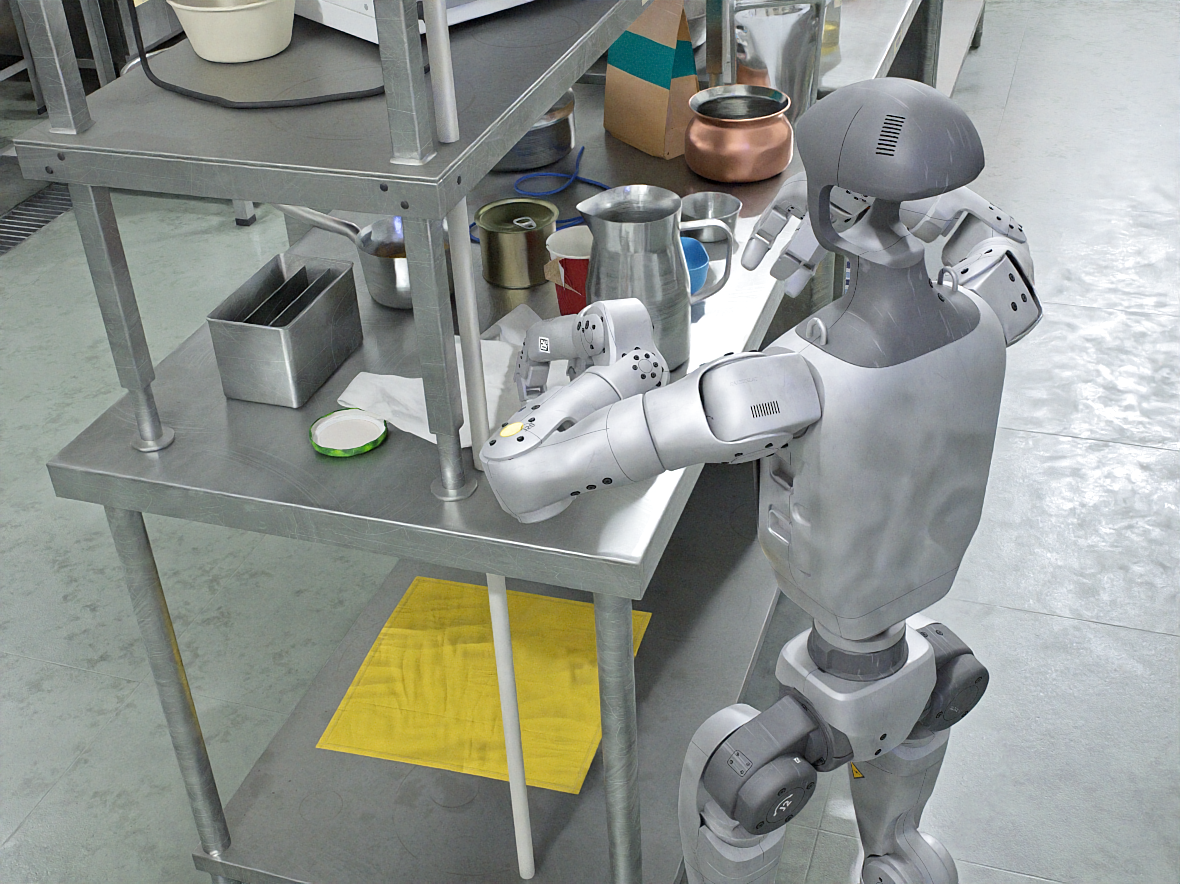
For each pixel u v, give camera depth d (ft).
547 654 7.214
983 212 4.596
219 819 6.158
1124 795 7.207
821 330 3.714
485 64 4.824
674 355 5.341
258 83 4.771
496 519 4.654
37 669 8.392
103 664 8.402
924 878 5.264
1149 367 10.628
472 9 5.099
